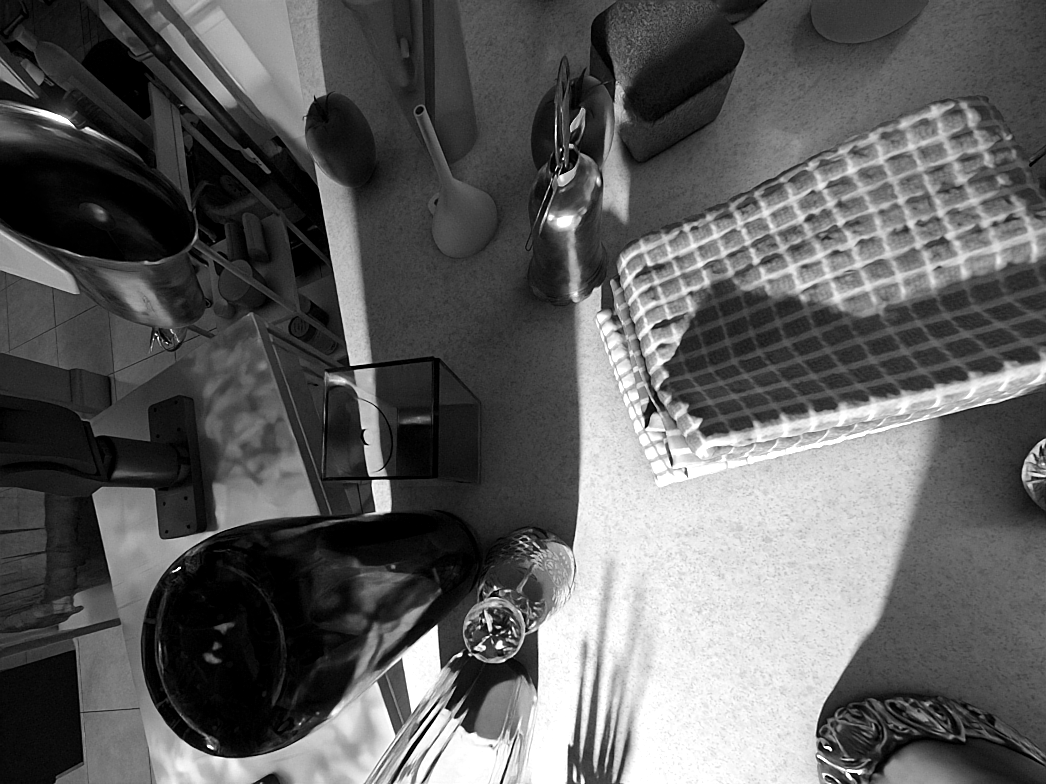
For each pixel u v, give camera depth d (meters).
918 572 0.168
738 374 0.138
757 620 0.184
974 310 0.117
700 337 0.145
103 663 1.630
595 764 0.202
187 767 0.351
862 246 0.124
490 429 0.231
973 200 0.117
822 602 0.177
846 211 0.126
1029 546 0.158
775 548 0.184
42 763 1.514
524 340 0.228
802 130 0.191
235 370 0.364
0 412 0.242
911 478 0.170
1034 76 0.166
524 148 0.235
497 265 0.236
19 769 1.455
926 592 0.166
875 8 0.185
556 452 0.218
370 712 0.299
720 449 0.131
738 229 0.141
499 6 0.247
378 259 0.262
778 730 0.179
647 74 0.184
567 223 0.165
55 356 1.868
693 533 0.195
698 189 0.204
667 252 0.150
